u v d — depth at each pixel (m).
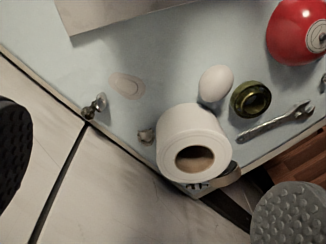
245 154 0.531
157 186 0.557
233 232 0.771
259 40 0.367
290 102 0.445
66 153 0.379
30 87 0.403
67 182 0.341
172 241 0.458
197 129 0.349
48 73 0.390
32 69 0.384
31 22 0.335
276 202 0.070
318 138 1.312
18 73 0.397
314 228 0.052
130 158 0.538
